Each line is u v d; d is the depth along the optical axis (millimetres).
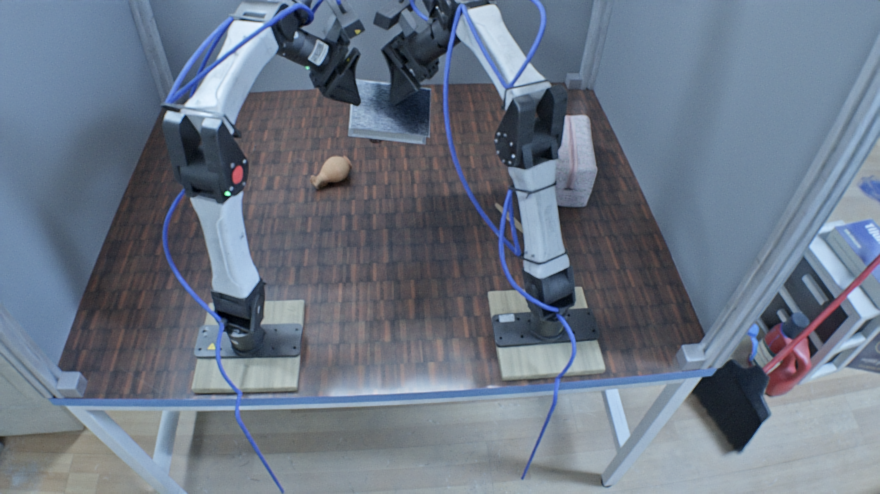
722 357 995
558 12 1509
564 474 1591
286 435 1668
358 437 1669
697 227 1097
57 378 959
